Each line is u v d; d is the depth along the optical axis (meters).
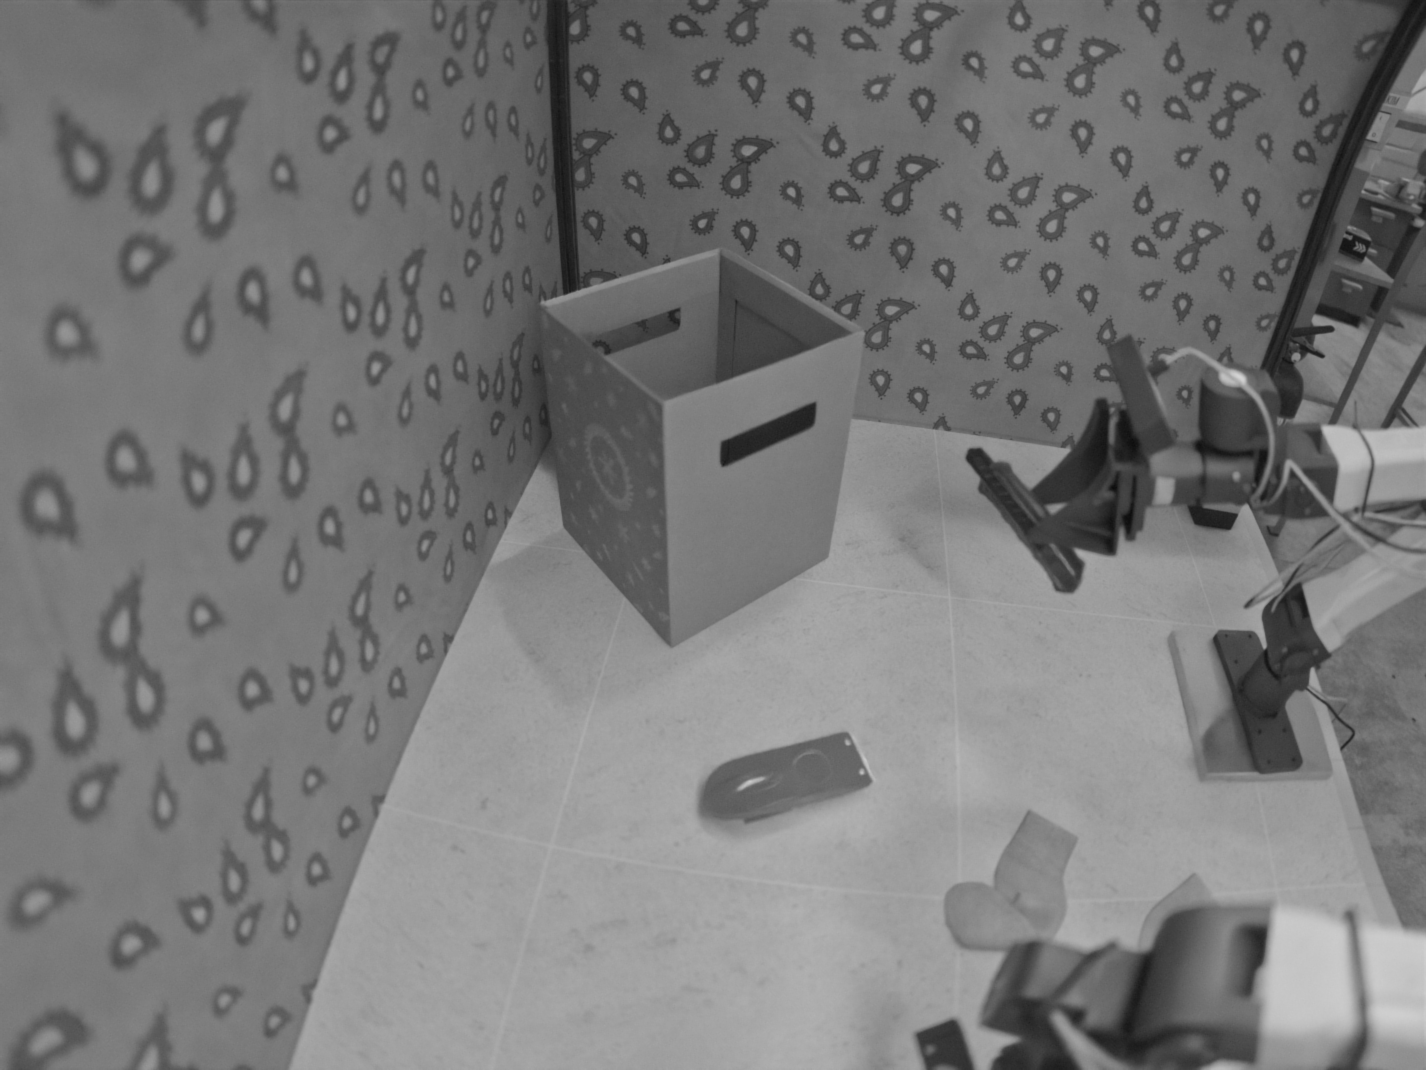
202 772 0.403
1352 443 0.515
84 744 0.298
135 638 0.342
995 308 0.968
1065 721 0.755
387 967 0.551
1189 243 0.842
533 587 0.872
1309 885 0.586
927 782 0.707
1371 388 2.914
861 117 0.827
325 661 0.557
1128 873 0.625
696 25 0.775
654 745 0.732
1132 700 0.772
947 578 0.900
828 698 0.777
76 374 0.278
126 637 0.334
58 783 0.278
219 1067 0.382
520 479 0.969
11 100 0.216
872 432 1.102
